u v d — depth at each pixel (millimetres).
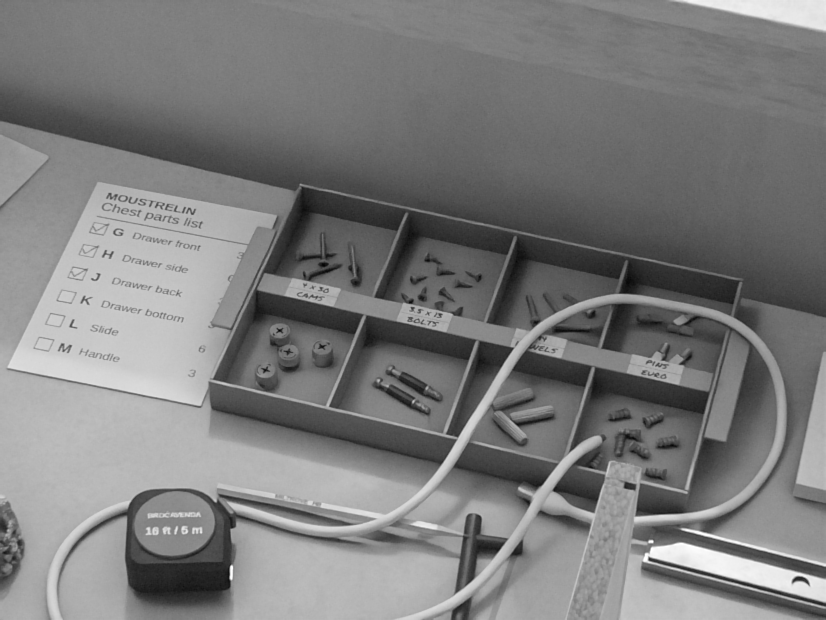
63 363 1547
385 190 1695
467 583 1416
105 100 1720
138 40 1661
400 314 1545
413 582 1428
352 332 1564
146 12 1637
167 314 1578
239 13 1608
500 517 1464
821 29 1399
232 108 1682
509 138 1614
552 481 1437
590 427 1511
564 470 1444
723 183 1580
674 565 1429
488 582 1429
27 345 1557
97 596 1419
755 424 1519
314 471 1488
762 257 1621
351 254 1611
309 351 1553
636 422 1514
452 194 1675
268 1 1568
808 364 1556
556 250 1599
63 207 1651
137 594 1420
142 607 1413
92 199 1654
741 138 1544
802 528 1461
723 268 1642
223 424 1514
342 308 1549
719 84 1494
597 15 1484
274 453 1497
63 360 1548
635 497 1016
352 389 1531
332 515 1456
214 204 1652
